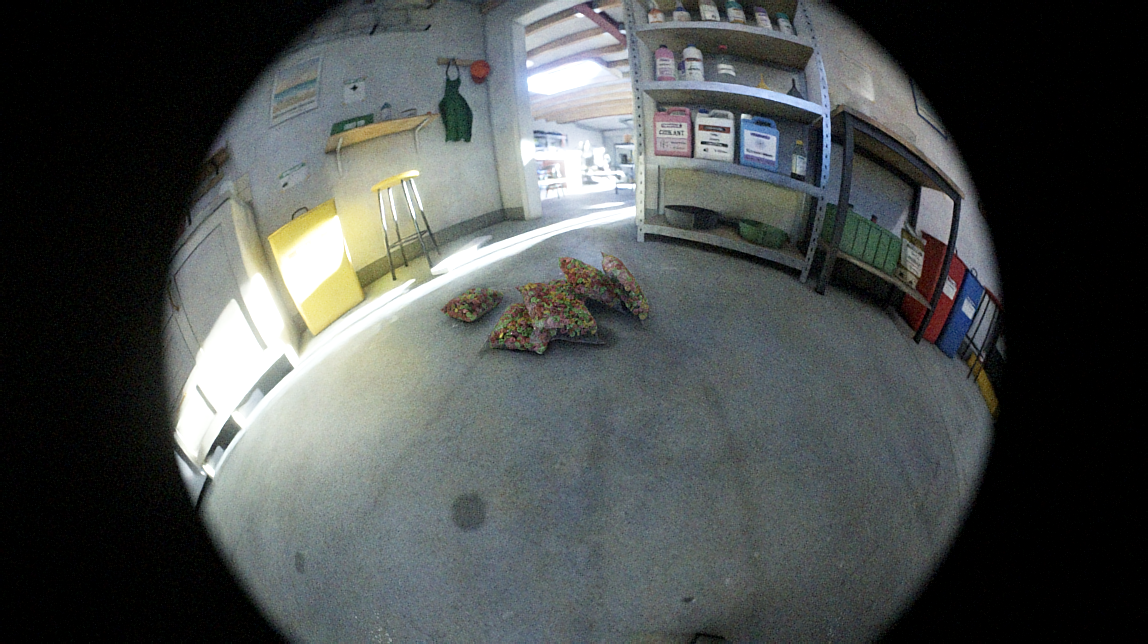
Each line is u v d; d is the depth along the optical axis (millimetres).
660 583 202
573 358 548
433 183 1375
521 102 1308
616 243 1206
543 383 495
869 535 117
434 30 488
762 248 886
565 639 146
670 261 982
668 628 146
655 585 201
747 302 699
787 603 115
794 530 204
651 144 1147
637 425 404
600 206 2352
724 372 478
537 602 190
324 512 218
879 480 181
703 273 879
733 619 131
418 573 195
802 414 361
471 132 1360
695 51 458
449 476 335
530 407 449
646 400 444
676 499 295
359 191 926
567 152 3779
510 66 1042
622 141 8316
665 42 546
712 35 372
